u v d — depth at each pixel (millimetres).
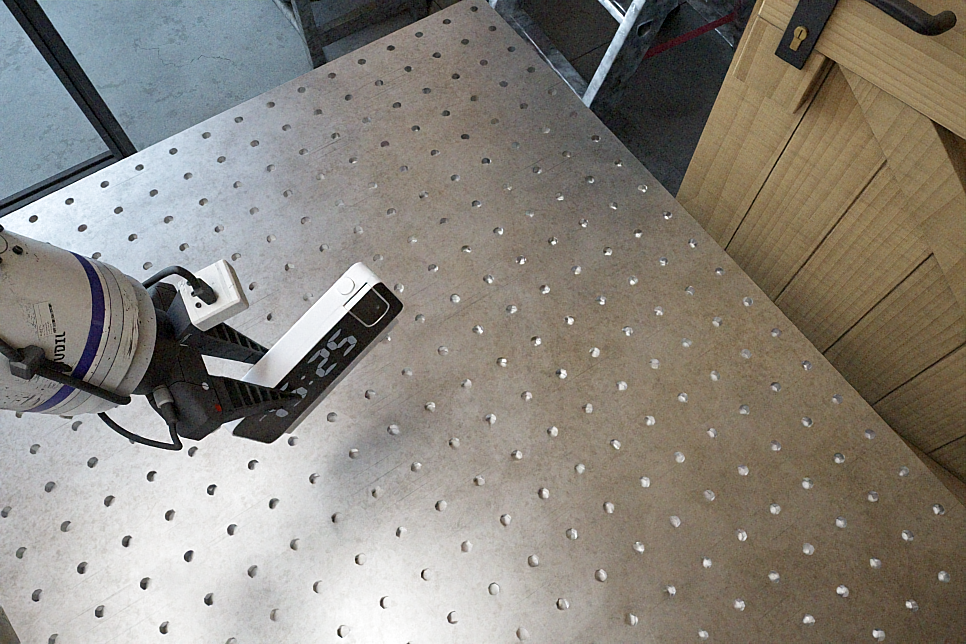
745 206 1162
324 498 768
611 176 955
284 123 994
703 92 2013
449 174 956
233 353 589
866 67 811
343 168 960
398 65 1041
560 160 966
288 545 747
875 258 1038
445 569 737
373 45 1059
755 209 1150
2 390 371
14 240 375
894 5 672
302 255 901
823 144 968
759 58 908
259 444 794
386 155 970
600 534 752
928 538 750
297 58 2067
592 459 787
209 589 727
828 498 769
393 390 822
